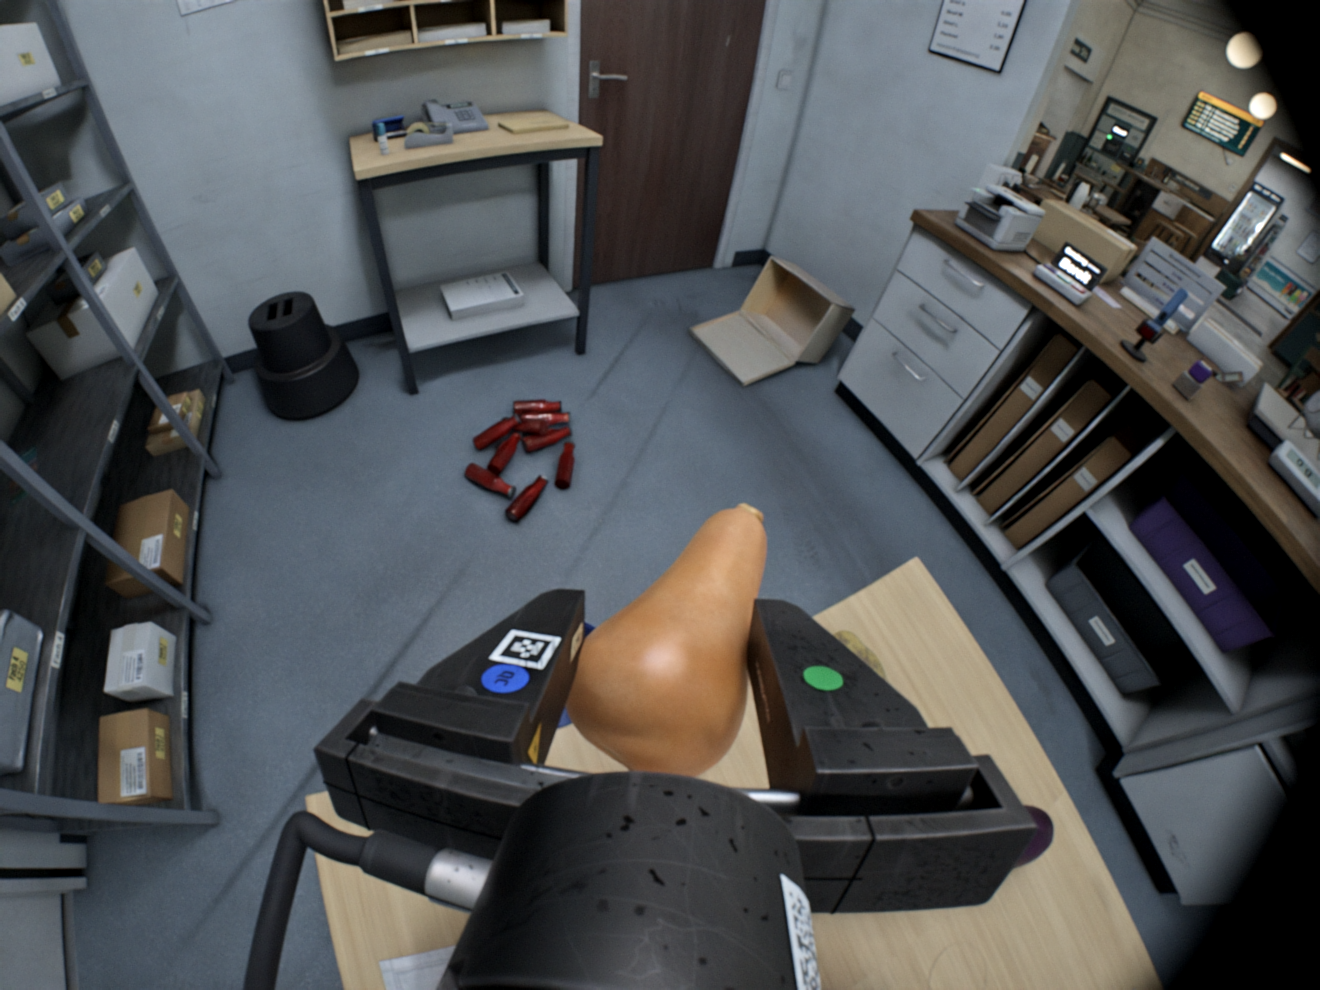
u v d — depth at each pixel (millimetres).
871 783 66
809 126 1807
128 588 1131
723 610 154
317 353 1714
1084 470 885
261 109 1298
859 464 1547
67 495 878
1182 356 683
